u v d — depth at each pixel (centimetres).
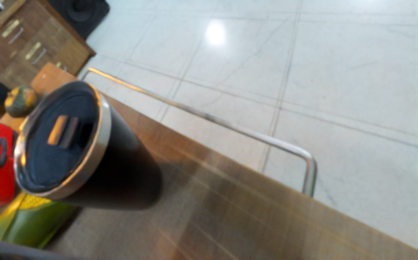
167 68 136.2
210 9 150.7
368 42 77.7
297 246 12.7
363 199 51.7
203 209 17.5
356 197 52.9
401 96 61.0
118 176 14.7
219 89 105.4
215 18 141.8
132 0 228.5
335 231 12.1
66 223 23.3
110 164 14.2
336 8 95.5
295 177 64.7
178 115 108.6
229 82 104.8
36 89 50.2
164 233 17.7
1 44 147.7
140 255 17.4
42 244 20.9
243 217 15.5
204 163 20.2
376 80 68.2
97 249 19.6
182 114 107.7
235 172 18.2
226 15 137.7
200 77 117.2
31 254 8.1
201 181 19.2
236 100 96.3
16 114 42.0
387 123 59.1
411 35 69.6
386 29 76.3
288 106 81.2
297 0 112.4
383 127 59.2
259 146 77.7
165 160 22.7
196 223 17.0
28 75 158.1
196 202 18.2
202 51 129.2
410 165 50.2
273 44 104.1
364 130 61.7
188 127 100.8
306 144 69.1
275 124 79.7
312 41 92.7
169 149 23.4
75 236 21.6
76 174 12.4
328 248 11.8
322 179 60.2
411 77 62.3
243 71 104.3
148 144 25.3
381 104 63.1
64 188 12.4
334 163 61.0
